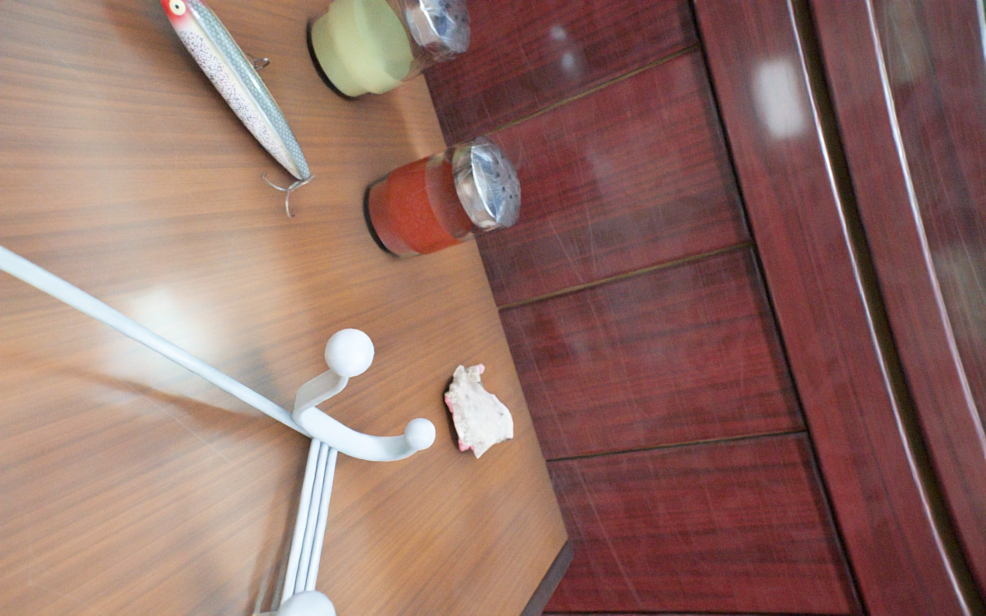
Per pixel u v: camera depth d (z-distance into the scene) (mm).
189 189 324
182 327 304
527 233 540
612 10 477
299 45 421
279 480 331
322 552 344
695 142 472
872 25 412
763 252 462
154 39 329
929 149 445
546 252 537
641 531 554
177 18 320
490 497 491
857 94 421
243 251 343
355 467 377
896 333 440
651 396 525
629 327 520
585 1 483
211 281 323
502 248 552
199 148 335
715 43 448
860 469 466
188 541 284
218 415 309
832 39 421
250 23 388
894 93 446
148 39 326
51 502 246
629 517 556
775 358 480
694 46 466
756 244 464
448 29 398
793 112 437
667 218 491
